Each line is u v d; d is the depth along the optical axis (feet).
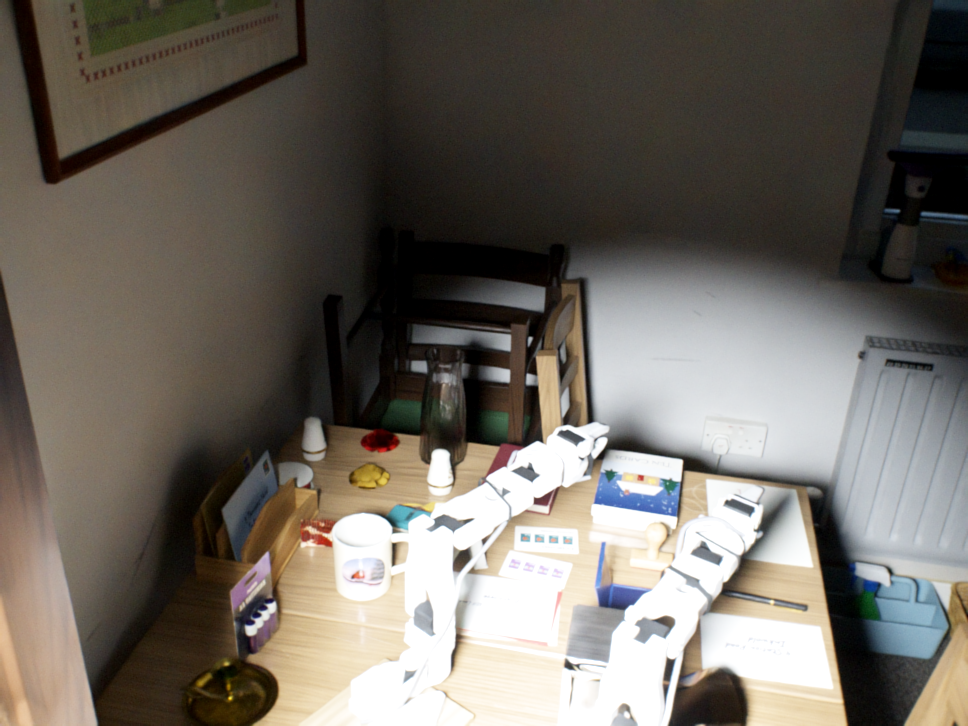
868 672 7.563
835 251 7.032
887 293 6.995
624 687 3.178
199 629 4.290
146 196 4.021
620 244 7.319
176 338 4.429
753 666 4.188
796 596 4.617
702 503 5.276
